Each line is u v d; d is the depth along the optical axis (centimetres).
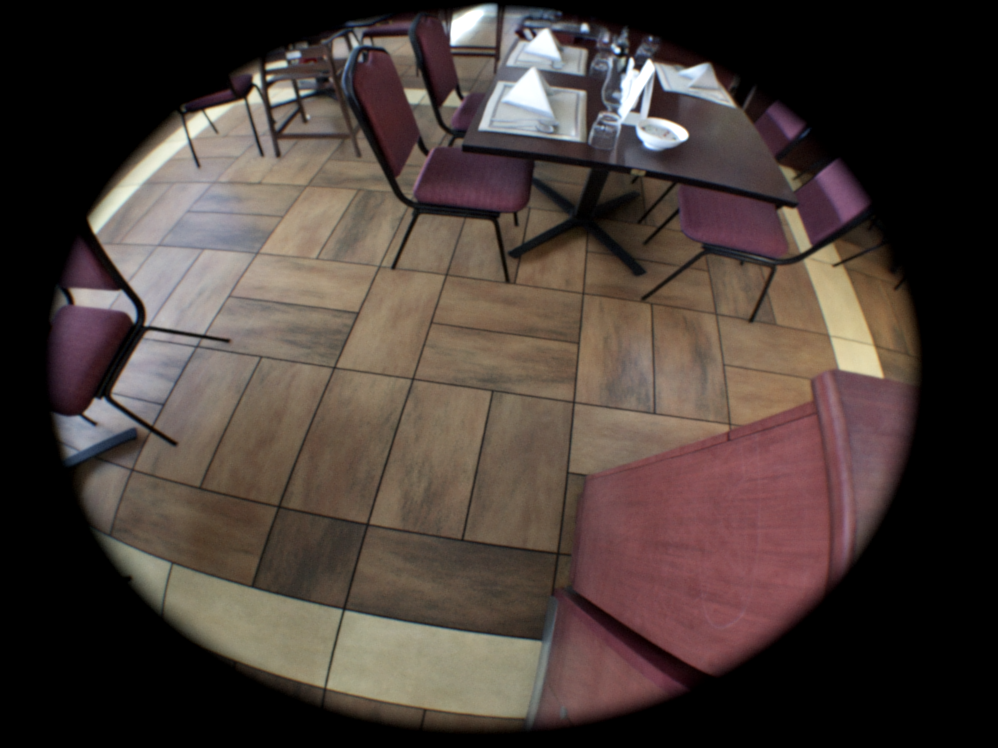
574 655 79.4
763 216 128.6
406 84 261.2
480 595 108.4
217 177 199.2
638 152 97.0
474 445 130.8
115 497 114.4
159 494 116.7
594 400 140.8
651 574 62.1
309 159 207.5
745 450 46.8
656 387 144.4
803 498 35.1
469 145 94.6
